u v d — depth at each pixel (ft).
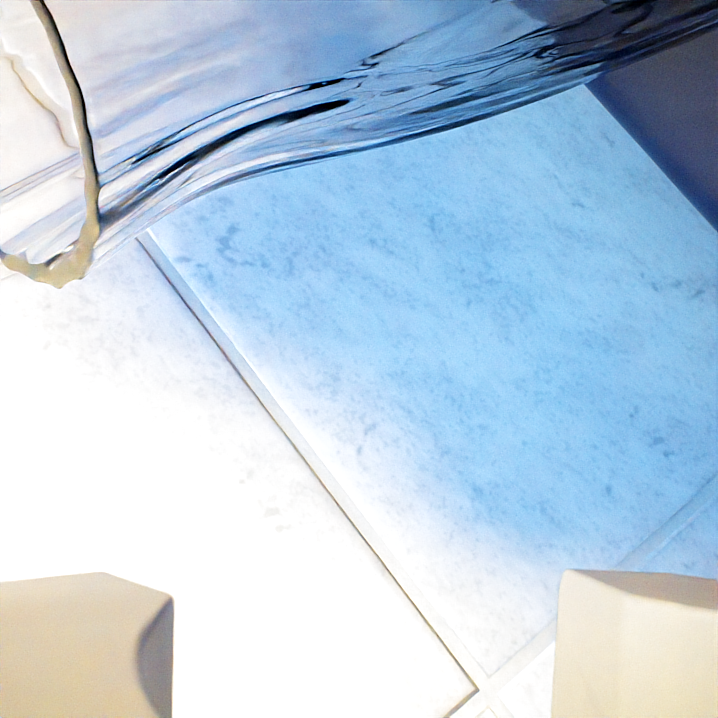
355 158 1.431
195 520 1.103
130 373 1.161
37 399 1.110
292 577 1.108
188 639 1.041
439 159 1.483
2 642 0.213
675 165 1.063
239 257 1.287
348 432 1.219
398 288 1.346
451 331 1.341
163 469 1.119
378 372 1.273
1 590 0.299
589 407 1.355
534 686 1.140
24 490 1.059
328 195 1.383
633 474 1.327
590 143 1.607
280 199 1.353
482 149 1.522
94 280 1.203
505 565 1.202
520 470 1.273
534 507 1.253
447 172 1.476
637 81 1.051
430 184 1.454
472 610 1.161
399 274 1.358
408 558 1.167
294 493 1.156
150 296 1.217
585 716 0.324
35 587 0.302
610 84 1.077
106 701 0.173
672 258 1.543
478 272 1.404
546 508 1.258
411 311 1.335
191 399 1.170
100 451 1.105
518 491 1.257
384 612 1.124
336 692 1.064
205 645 1.044
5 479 1.058
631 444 1.349
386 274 1.351
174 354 1.191
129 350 1.174
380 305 1.323
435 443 1.251
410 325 1.324
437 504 1.211
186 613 1.053
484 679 1.131
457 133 1.521
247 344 1.231
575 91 1.656
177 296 1.231
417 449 1.238
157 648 0.234
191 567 1.077
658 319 1.473
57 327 1.159
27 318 1.152
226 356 1.218
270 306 1.267
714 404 1.430
